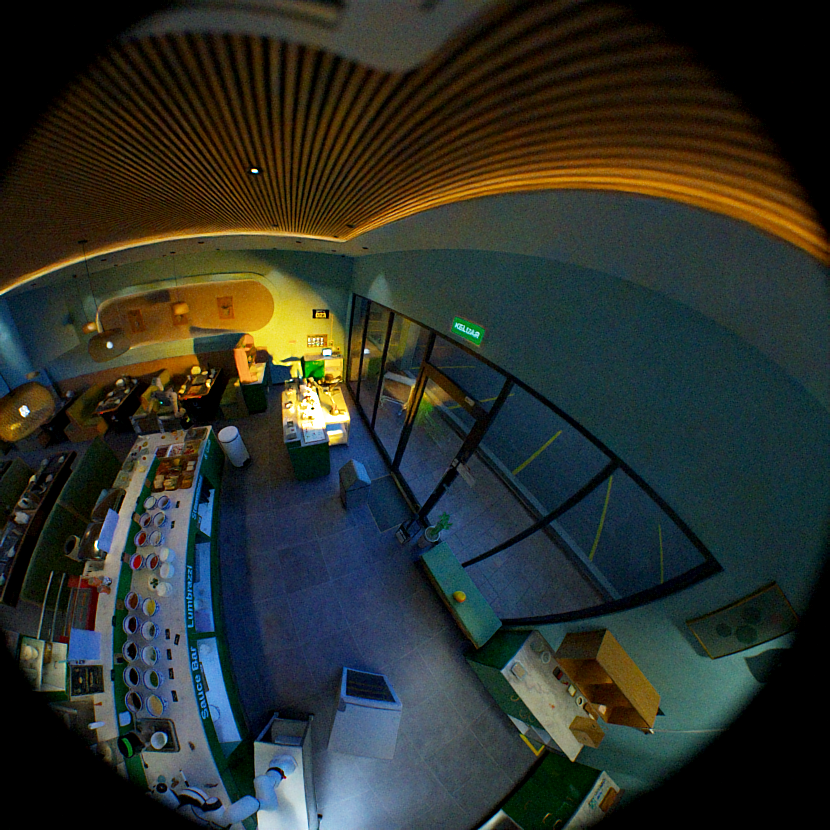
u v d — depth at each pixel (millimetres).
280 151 355
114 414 1708
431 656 1178
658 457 476
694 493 283
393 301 2572
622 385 642
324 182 652
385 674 978
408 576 1998
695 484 287
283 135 281
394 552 2250
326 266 3689
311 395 3232
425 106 186
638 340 535
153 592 536
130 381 2316
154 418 2332
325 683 794
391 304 2632
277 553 1849
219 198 619
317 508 2540
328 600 1570
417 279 2032
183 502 1302
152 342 2376
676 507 353
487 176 429
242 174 447
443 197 698
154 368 2633
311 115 210
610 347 672
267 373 4452
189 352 3048
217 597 1088
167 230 833
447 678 955
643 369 535
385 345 3017
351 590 1732
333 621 1383
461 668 1046
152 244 910
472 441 1710
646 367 520
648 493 508
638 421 576
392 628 1429
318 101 164
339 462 3339
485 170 398
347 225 1477
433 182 593
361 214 1155
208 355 3351
